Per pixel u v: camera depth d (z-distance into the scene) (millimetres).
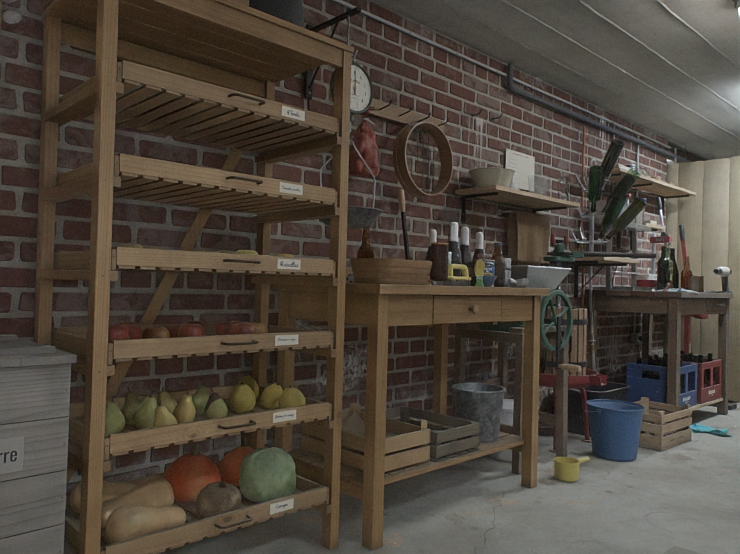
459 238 3227
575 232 4077
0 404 1310
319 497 1933
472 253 3306
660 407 3661
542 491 2579
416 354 3000
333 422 1963
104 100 1463
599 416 3091
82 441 1586
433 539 2063
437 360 3004
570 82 3802
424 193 2855
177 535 1605
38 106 1829
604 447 3086
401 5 2812
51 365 1377
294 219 2144
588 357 4087
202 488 1902
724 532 2204
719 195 4864
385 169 2836
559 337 2945
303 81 2507
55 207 1801
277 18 1796
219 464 2094
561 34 3084
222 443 2262
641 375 3894
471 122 3284
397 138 2820
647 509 2407
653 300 3806
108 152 1470
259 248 2309
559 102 3919
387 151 2850
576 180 4082
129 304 2019
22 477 1340
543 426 3564
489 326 3087
